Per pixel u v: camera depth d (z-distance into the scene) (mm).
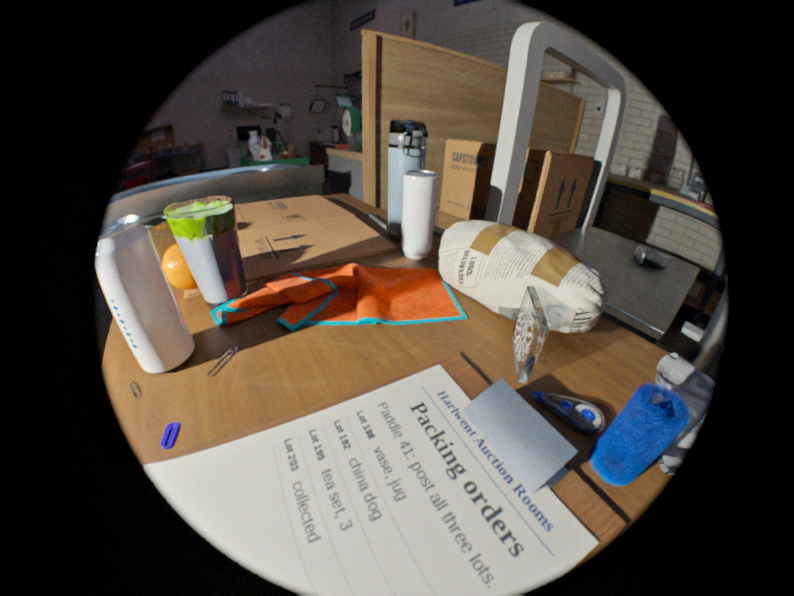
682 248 2088
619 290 583
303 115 6357
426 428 241
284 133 6314
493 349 342
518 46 495
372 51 1207
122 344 302
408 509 184
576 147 2604
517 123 563
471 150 871
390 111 1455
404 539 167
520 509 184
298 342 335
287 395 268
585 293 307
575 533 166
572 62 589
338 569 148
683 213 2002
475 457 220
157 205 890
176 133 4981
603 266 695
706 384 247
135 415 223
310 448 218
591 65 613
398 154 546
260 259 504
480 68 1626
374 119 1387
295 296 383
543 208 770
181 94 4620
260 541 155
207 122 5261
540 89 2006
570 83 2348
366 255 565
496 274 360
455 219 979
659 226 2207
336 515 177
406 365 312
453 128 1739
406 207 513
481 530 173
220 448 209
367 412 252
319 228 646
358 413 251
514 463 212
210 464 196
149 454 194
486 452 224
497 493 195
